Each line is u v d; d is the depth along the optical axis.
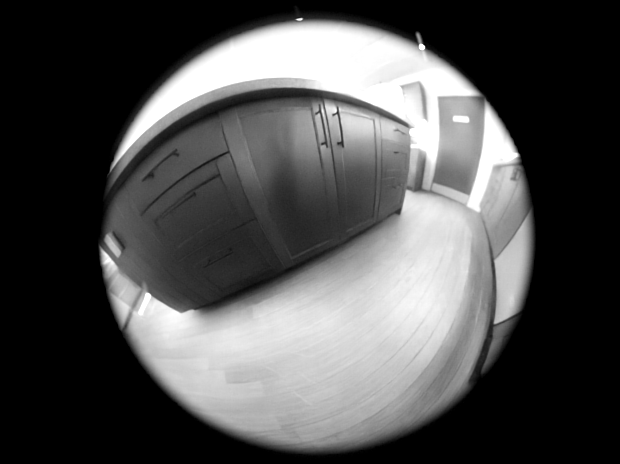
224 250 0.382
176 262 0.256
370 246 0.754
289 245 0.541
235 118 0.170
